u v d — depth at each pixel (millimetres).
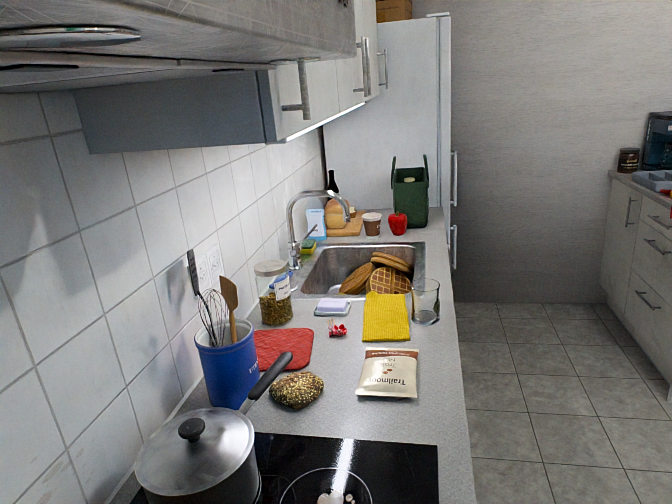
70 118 704
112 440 787
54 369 668
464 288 3168
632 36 2458
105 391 772
